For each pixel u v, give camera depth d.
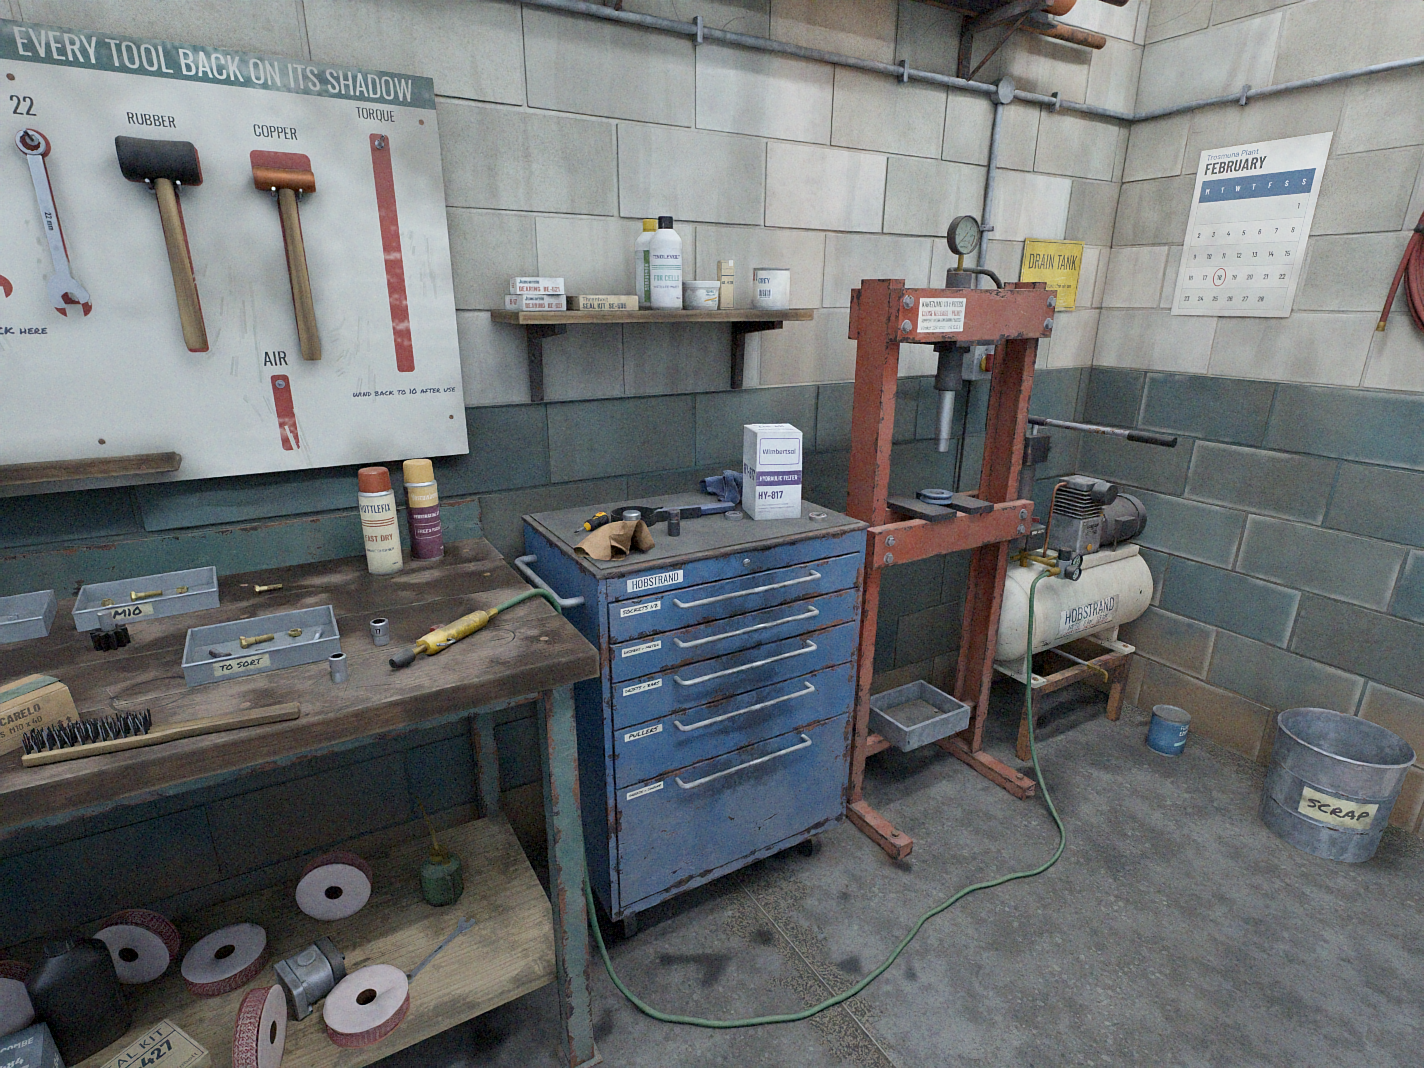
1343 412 2.114
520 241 1.622
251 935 1.474
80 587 1.387
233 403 1.408
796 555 1.627
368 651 1.179
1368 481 2.090
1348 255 2.052
